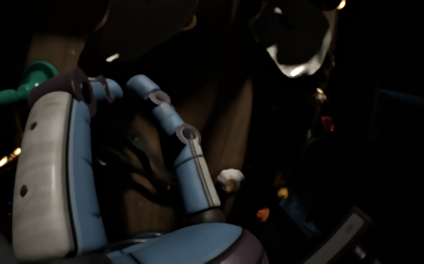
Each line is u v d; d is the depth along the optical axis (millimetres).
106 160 212
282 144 297
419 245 167
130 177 236
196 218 65
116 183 233
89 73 172
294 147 309
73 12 134
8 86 125
